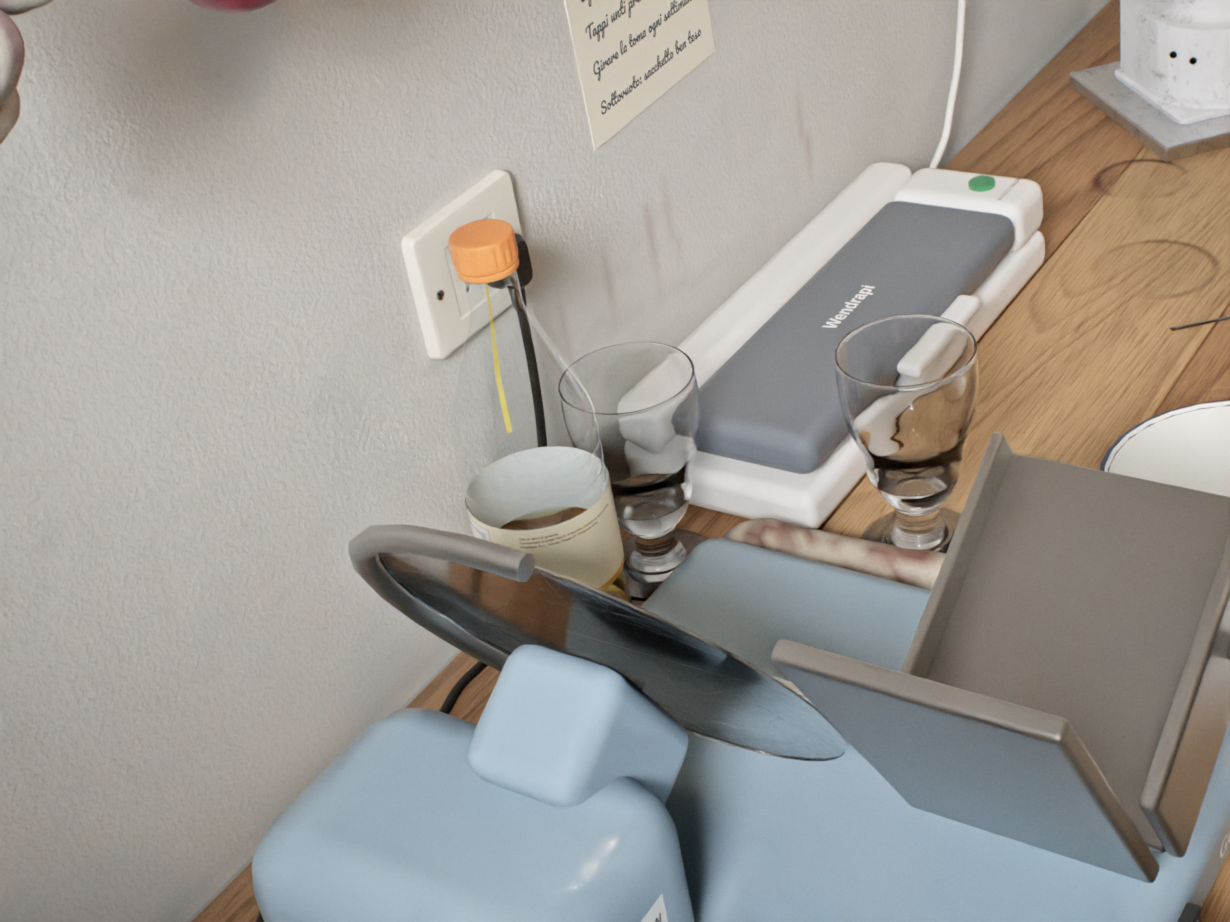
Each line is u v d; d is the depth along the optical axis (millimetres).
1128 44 1589
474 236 924
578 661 761
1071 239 1423
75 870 899
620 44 1141
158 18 833
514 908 705
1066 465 844
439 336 1038
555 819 740
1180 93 1539
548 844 729
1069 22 1768
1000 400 1250
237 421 929
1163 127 1528
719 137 1266
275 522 968
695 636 691
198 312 891
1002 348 1306
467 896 713
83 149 813
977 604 831
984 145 1585
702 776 890
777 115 1328
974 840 829
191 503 914
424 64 993
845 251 1299
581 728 744
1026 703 800
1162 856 805
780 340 1210
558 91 1100
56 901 892
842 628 967
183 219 871
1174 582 798
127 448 871
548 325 1141
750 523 1102
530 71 1073
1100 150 1543
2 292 792
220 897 971
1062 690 796
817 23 1350
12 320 800
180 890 965
